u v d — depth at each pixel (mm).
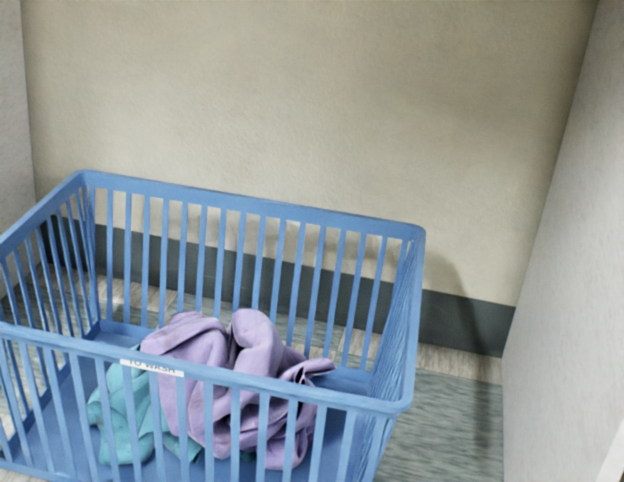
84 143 1221
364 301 1240
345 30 1038
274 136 1139
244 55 1088
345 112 1095
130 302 1269
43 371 1017
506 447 1019
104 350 733
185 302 1285
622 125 715
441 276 1189
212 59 1102
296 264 1085
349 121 1101
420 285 898
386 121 1088
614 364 599
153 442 950
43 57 1163
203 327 949
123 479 924
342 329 1260
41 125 1223
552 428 771
